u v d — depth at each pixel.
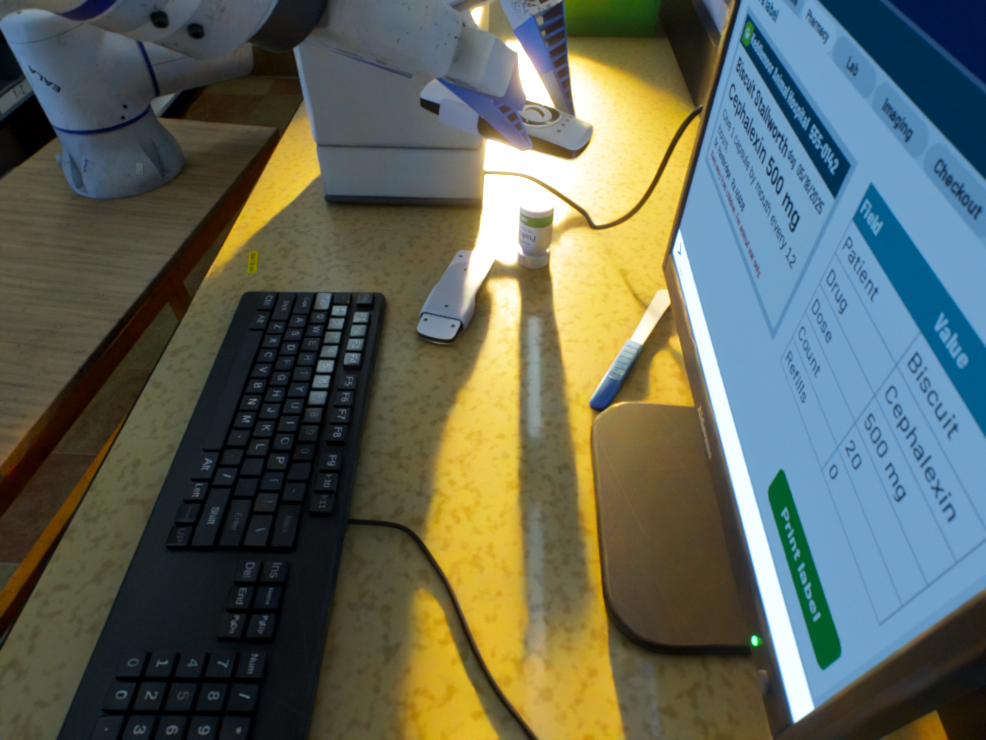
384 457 0.531
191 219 1.044
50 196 1.090
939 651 0.187
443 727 0.394
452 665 0.419
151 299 0.943
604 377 0.582
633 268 0.707
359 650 0.425
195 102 2.995
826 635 0.257
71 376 0.806
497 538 0.481
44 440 0.775
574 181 0.831
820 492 0.266
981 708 0.363
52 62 0.935
